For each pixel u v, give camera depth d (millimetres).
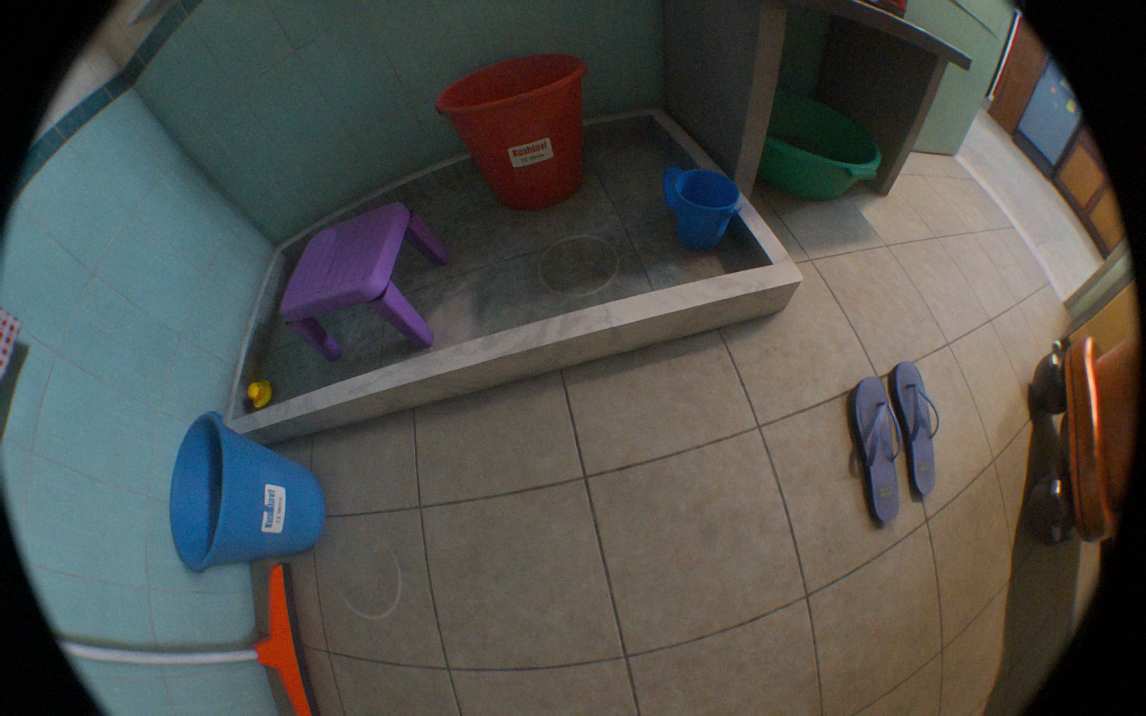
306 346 716
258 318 746
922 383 432
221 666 294
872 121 552
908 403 430
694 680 349
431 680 398
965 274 507
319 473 600
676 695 342
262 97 460
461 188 853
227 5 200
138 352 359
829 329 540
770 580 395
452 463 565
